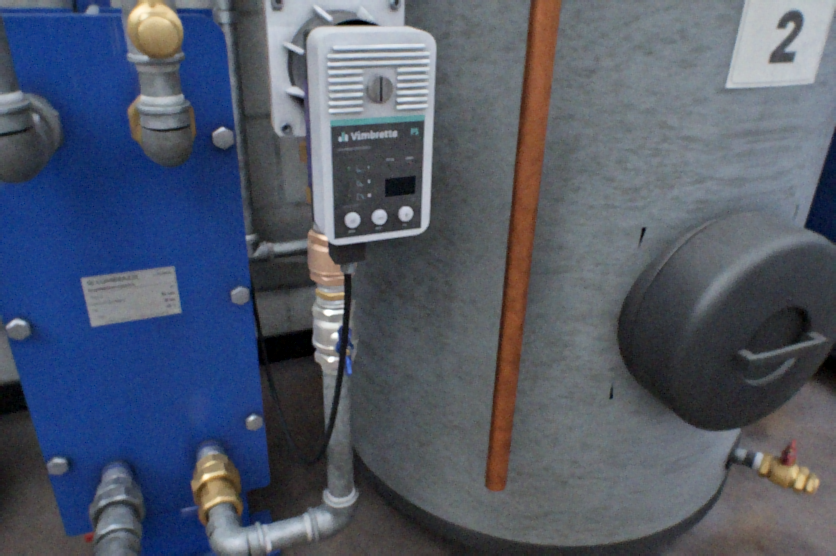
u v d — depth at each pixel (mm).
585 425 863
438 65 723
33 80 705
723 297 683
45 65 703
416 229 561
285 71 565
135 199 798
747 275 682
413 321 887
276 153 1395
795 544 1147
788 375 780
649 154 700
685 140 697
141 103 574
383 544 1118
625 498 931
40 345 828
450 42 705
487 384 864
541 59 593
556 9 577
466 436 914
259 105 1339
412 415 956
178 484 999
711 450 969
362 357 1015
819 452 1367
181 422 955
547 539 958
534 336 812
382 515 1176
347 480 840
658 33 645
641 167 706
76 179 762
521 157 638
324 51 466
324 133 492
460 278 815
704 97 678
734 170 728
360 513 1179
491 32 679
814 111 753
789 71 695
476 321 830
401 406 966
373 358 985
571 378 831
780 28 665
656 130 689
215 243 861
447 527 1001
